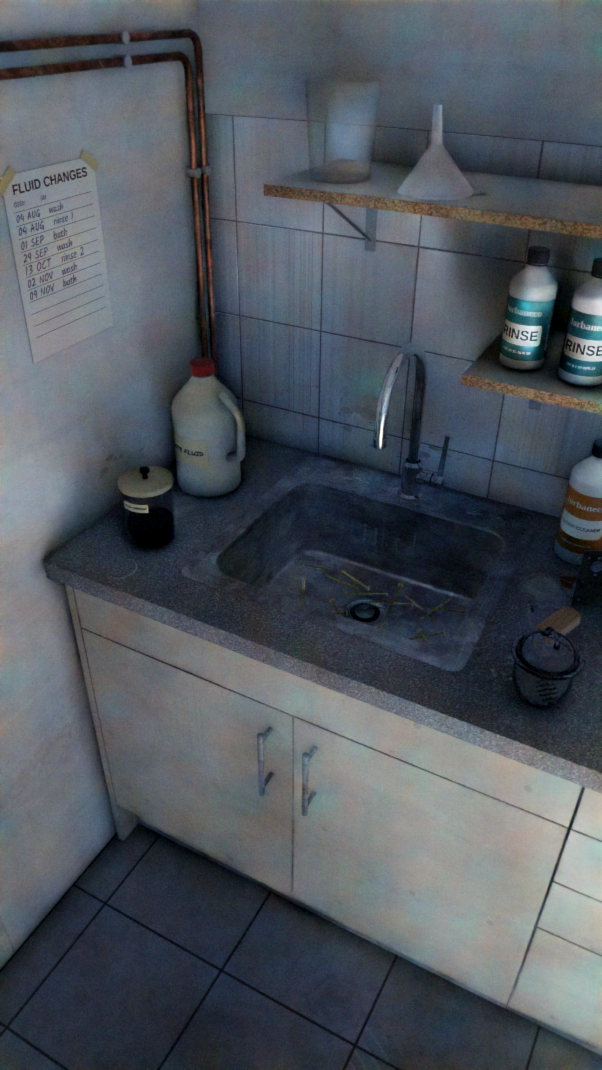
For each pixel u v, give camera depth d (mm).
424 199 1174
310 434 1818
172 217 1561
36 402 1378
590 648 1297
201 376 1565
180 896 1906
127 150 1397
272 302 1691
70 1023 1660
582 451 1523
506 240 1394
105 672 1657
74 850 1890
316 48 1386
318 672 1269
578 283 1372
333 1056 1611
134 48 1339
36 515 1458
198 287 1680
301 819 1579
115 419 1583
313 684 1352
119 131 1366
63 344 1393
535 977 1471
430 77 1321
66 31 1203
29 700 1587
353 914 1668
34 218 1255
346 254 1555
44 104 1209
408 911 1562
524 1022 1664
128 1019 1669
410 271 1509
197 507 1645
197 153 1572
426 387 1617
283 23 1391
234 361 1819
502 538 1553
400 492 1675
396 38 1315
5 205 1198
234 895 1909
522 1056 1608
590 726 1159
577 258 1352
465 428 1620
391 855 1493
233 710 1503
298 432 1832
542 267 1201
